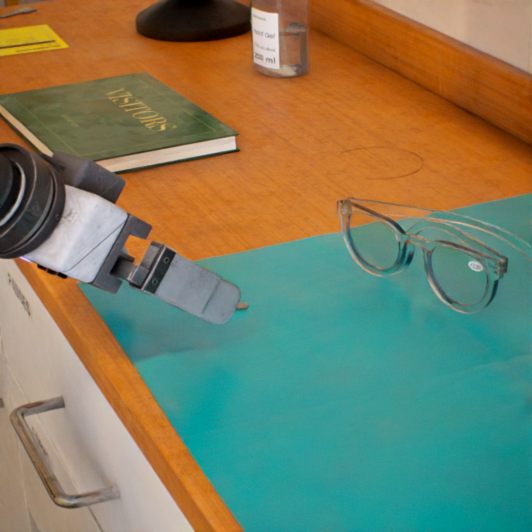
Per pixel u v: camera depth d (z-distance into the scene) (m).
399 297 0.900
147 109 1.221
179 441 0.753
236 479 0.717
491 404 0.775
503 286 0.913
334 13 1.450
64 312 0.903
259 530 0.676
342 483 0.710
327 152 1.156
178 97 1.249
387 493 0.701
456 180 1.089
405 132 1.195
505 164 1.118
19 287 1.055
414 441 0.744
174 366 0.828
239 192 1.081
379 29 1.362
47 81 1.362
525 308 0.883
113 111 1.219
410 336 0.851
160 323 0.880
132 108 1.225
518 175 1.095
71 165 0.786
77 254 0.753
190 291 0.803
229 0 1.513
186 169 1.130
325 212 1.039
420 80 1.308
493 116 1.199
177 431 0.761
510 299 0.895
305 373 0.815
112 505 0.917
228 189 1.087
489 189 1.070
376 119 1.228
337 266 0.949
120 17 1.578
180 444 0.751
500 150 1.147
